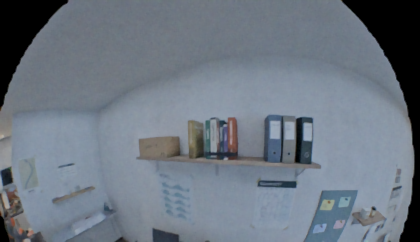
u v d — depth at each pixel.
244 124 0.775
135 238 1.676
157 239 1.065
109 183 1.635
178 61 0.735
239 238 0.939
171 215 1.178
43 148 0.702
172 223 1.201
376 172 0.350
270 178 0.770
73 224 1.010
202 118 0.875
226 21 0.358
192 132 0.729
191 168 0.984
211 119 0.677
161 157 0.840
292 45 0.423
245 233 0.910
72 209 1.110
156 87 0.978
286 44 0.434
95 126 1.503
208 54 0.667
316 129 0.588
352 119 0.436
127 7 0.182
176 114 0.949
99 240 1.463
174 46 0.556
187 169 1.000
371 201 0.382
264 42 0.475
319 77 0.491
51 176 0.834
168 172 1.082
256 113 0.730
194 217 1.070
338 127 0.508
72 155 1.167
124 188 1.448
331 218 0.591
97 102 1.164
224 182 0.902
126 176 1.371
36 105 0.415
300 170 0.679
